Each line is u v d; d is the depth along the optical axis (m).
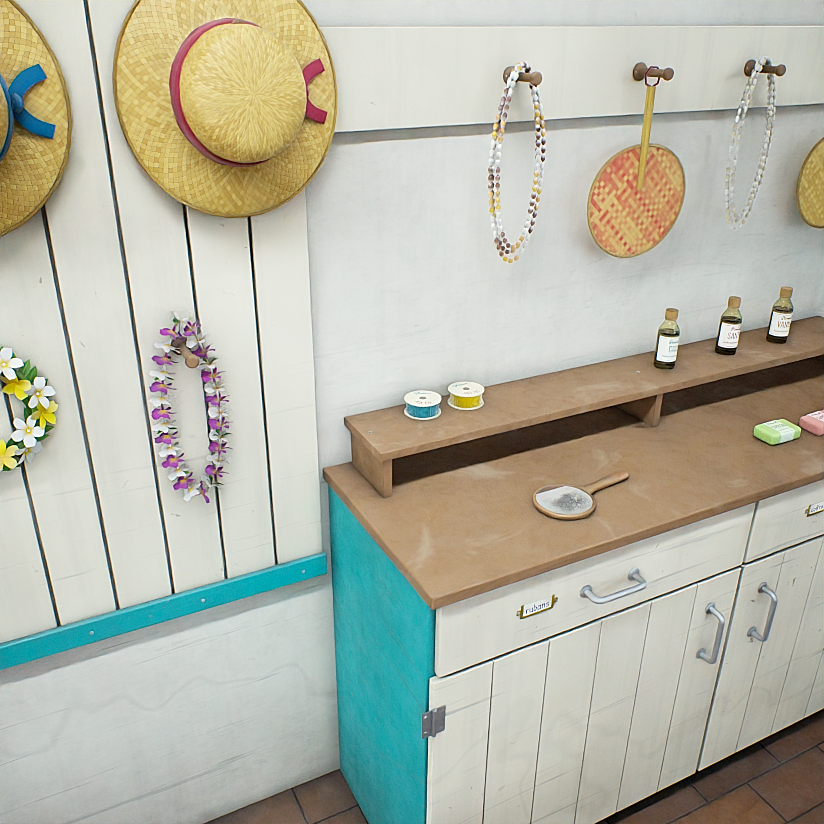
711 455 1.707
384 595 1.503
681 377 1.812
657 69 1.563
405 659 1.471
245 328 1.444
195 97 1.146
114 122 1.220
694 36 1.637
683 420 1.853
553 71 1.523
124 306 1.333
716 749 1.942
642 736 1.764
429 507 1.522
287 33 1.259
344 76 1.349
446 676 1.403
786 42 1.752
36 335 1.288
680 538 1.544
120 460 1.434
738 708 1.912
